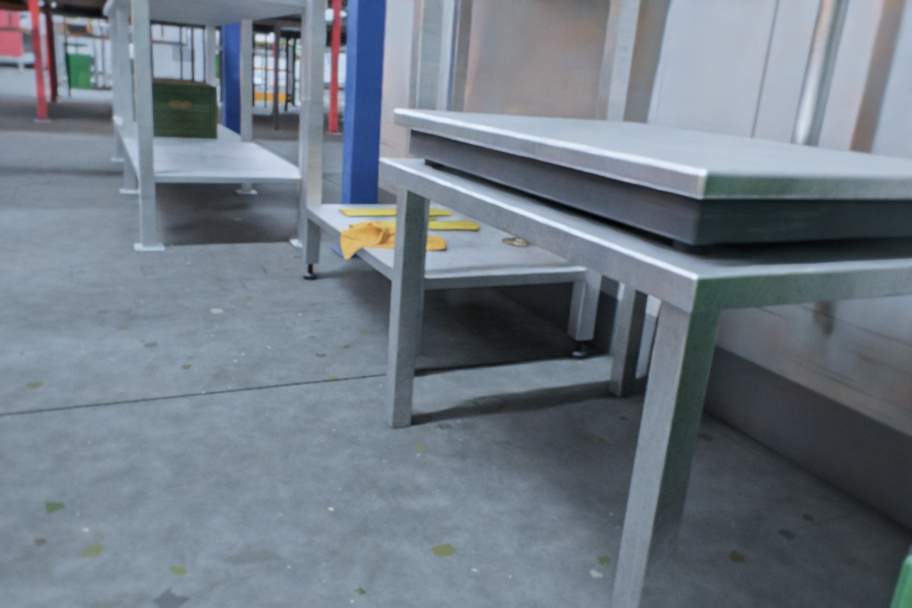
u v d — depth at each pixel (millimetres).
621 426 1288
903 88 1014
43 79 5499
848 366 1110
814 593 887
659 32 1436
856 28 1070
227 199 3084
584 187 712
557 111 1762
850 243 726
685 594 867
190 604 787
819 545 985
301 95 2277
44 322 1553
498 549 922
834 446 1139
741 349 1293
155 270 1991
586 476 1112
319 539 913
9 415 1155
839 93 1100
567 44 1710
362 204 2264
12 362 1347
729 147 817
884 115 1040
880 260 655
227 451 1101
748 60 1247
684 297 557
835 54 980
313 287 1953
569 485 1083
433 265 1458
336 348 1540
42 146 4234
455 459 1131
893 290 651
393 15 2652
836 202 646
